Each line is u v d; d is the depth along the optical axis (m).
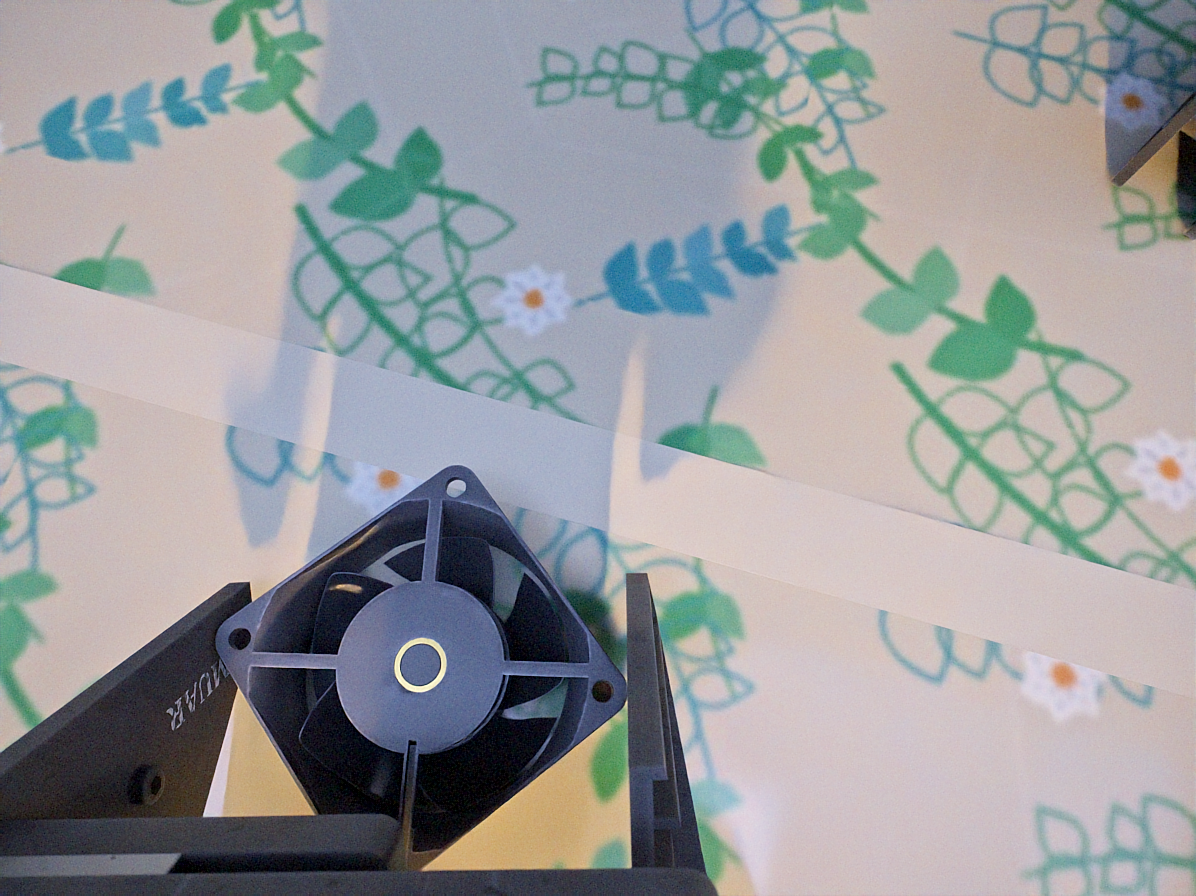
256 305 0.208
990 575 0.188
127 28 0.233
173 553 0.189
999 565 0.189
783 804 0.174
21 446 0.196
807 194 0.218
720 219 0.216
